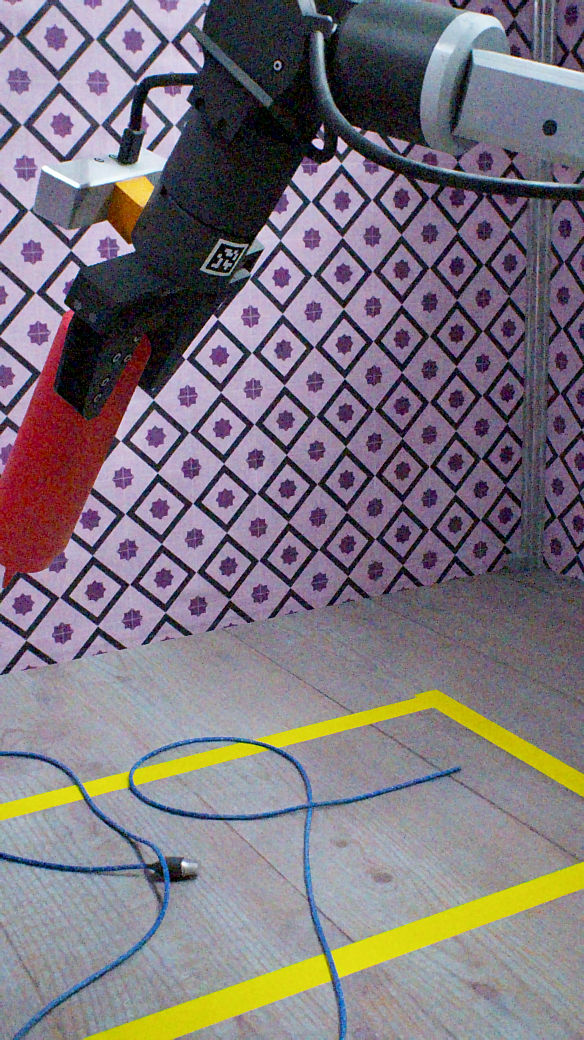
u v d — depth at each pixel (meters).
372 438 1.305
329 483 1.290
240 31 0.545
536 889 0.775
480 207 1.311
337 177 1.219
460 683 1.104
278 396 1.238
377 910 0.758
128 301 0.589
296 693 1.092
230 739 0.998
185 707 1.069
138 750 0.988
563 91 0.483
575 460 1.362
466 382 1.351
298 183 1.199
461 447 1.366
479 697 1.072
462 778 0.925
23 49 1.045
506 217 1.330
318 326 1.244
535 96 0.490
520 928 0.735
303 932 0.737
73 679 1.138
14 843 0.849
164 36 1.103
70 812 0.890
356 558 1.327
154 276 0.615
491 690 1.087
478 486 1.390
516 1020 0.654
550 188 0.462
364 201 1.239
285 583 1.289
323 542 1.302
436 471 1.356
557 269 1.342
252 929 0.742
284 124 0.553
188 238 0.605
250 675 1.136
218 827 0.863
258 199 0.595
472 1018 0.656
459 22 0.507
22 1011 0.672
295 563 1.290
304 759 0.964
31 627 1.159
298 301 1.226
